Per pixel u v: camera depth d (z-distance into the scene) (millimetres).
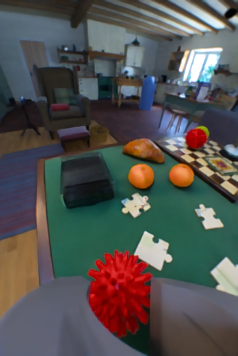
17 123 2570
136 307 88
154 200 260
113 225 213
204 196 276
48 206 231
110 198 250
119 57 4414
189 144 425
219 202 264
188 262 171
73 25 3362
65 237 190
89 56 4109
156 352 53
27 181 1223
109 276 108
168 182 305
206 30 3205
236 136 1096
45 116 1664
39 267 155
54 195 252
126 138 2143
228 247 188
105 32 3713
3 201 1015
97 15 3068
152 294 74
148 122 2975
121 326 90
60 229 200
